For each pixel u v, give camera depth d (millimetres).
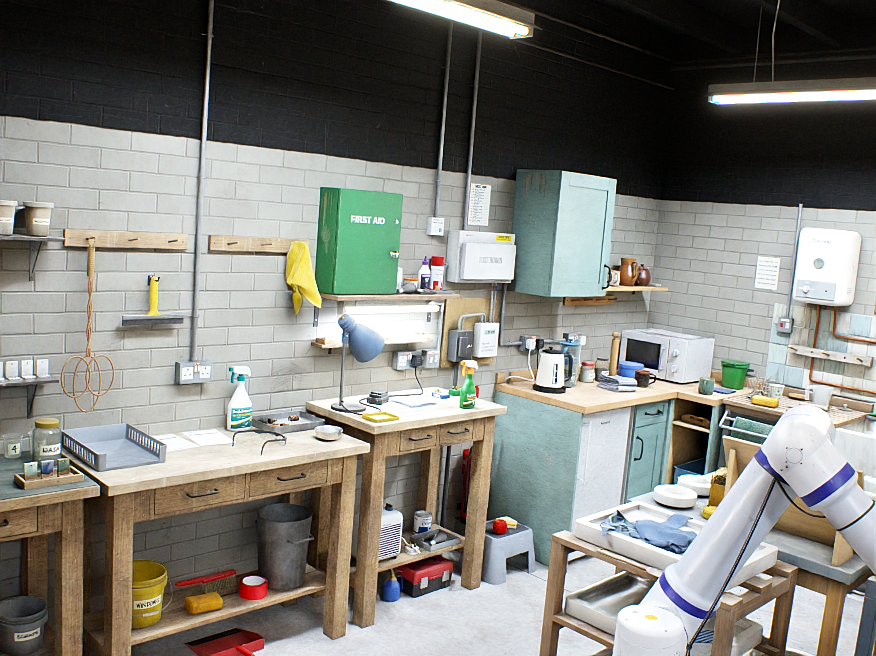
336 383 3955
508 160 4548
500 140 4483
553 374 4563
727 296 5303
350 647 3492
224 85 3344
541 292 4503
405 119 4013
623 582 2901
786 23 4943
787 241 5012
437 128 4162
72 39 2914
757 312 5162
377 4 3802
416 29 3979
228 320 3512
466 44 4215
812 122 4877
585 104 4936
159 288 3280
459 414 3839
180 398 3409
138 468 2923
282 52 3503
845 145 4746
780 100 4084
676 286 5561
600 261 4738
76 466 2916
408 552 3966
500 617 3868
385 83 3899
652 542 2543
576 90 4861
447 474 4505
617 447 4644
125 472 2868
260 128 3485
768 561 2512
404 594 4032
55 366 3041
